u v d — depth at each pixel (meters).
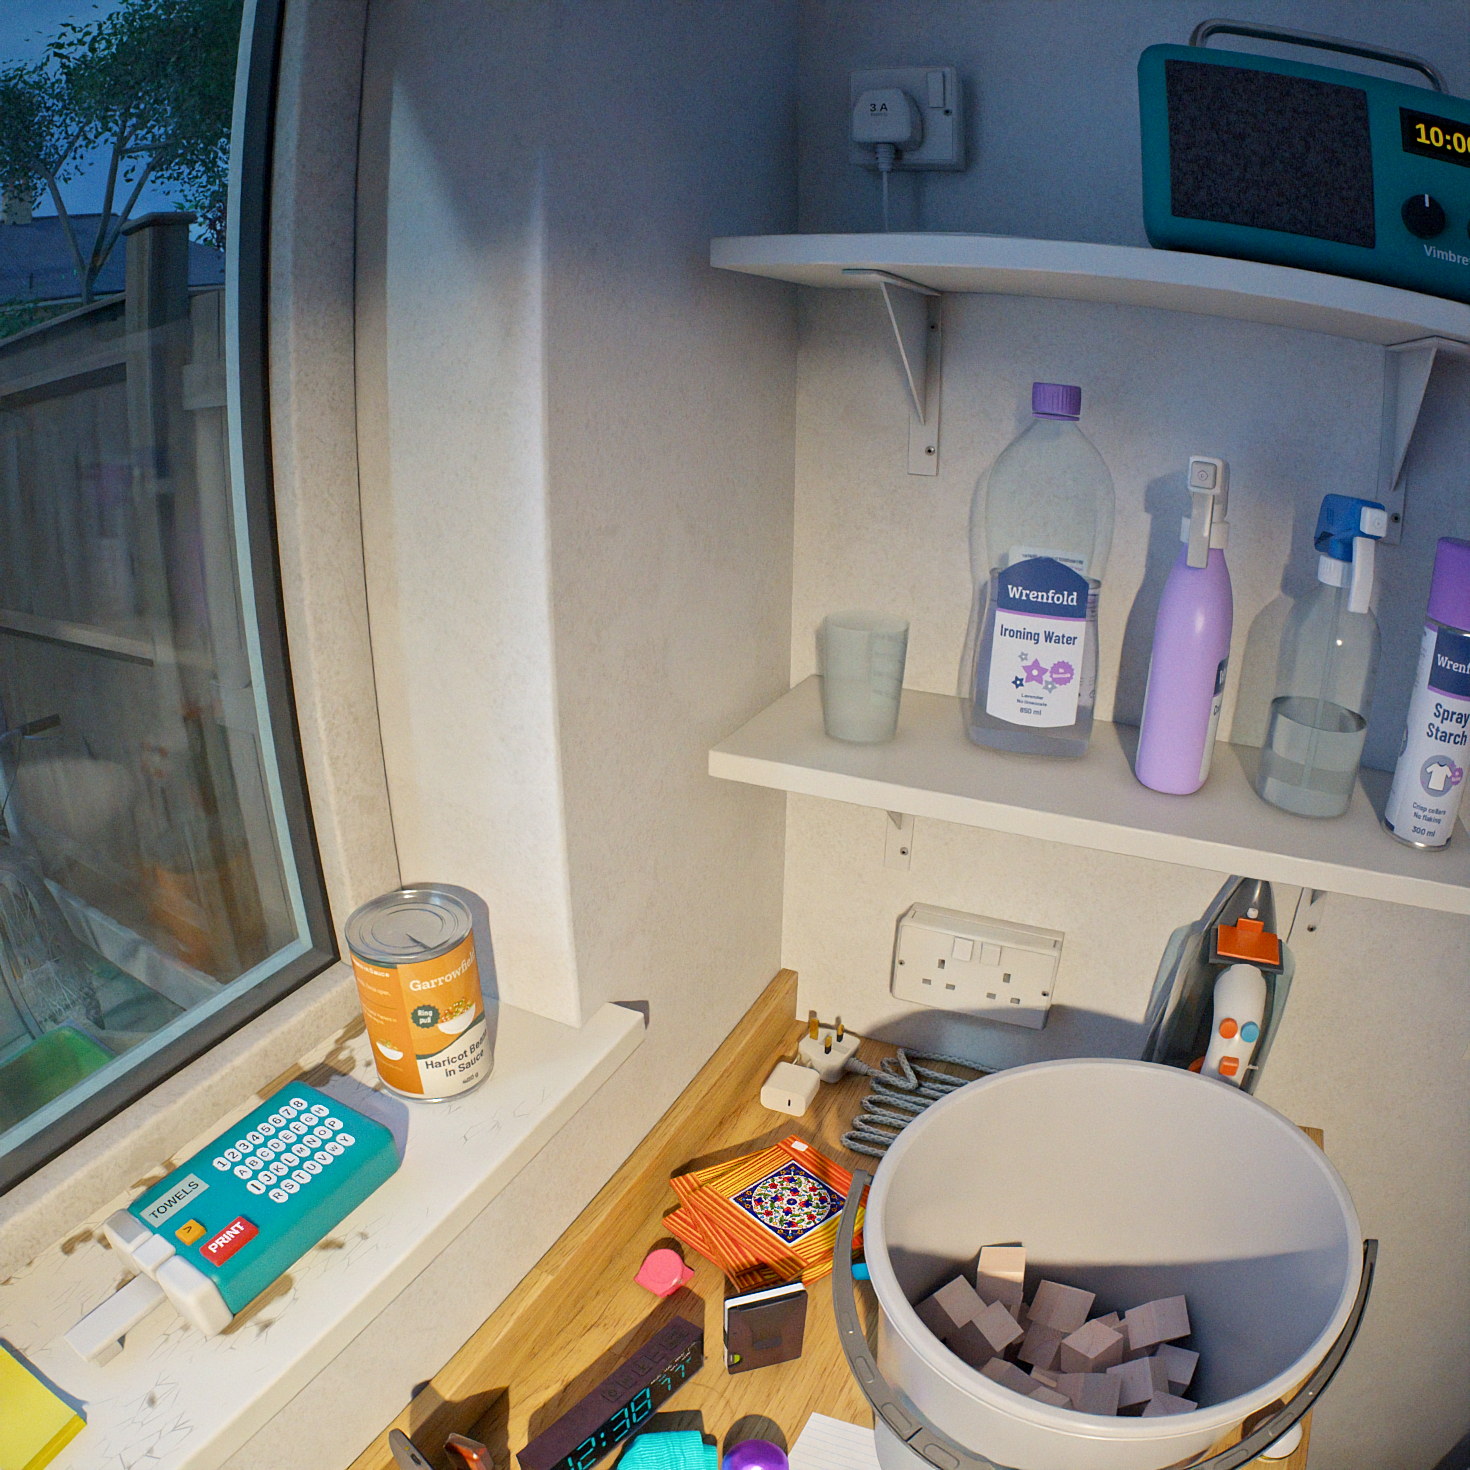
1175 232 0.500
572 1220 0.676
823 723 0.762
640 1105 0.752
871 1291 0.674
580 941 0.632
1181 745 0.622
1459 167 0.397
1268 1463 0.466
